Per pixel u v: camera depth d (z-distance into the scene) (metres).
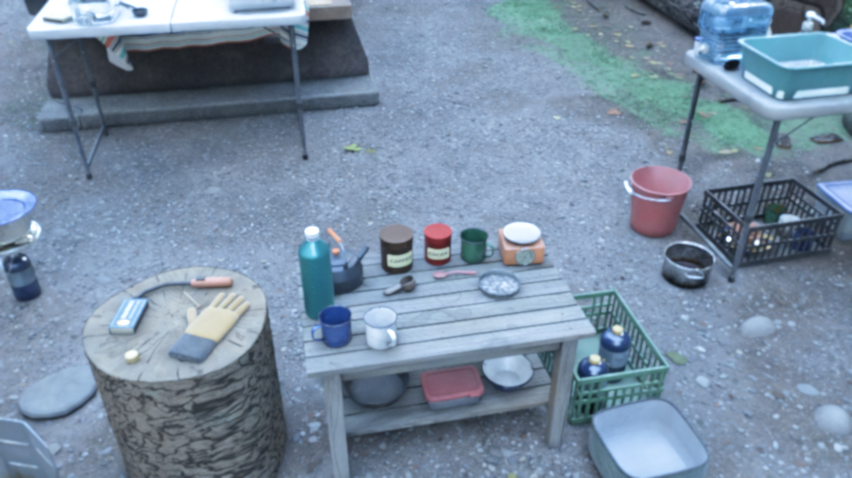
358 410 2.165
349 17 4.171
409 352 1.906
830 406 2.349
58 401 2.358
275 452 2.121
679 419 2.179
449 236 2.186
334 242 3.185
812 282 2.934
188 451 1.900
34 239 2.708
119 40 3.865
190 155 3.876
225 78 4.420
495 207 3.426
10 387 2.463
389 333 1.866
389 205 3.447
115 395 1.820
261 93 4.349
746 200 3.467
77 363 2.560
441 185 3.604
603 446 2.083
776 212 3.208
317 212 3.391
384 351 1.910
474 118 4.261
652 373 2.245
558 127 4.157
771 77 2.520
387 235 2.158
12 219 2.599
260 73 4.446
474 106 4.396
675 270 2.872
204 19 3.316
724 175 3.672
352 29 4.412
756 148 3.916
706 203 3.166
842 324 2.722
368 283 2.156
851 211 3.068
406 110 4.363
